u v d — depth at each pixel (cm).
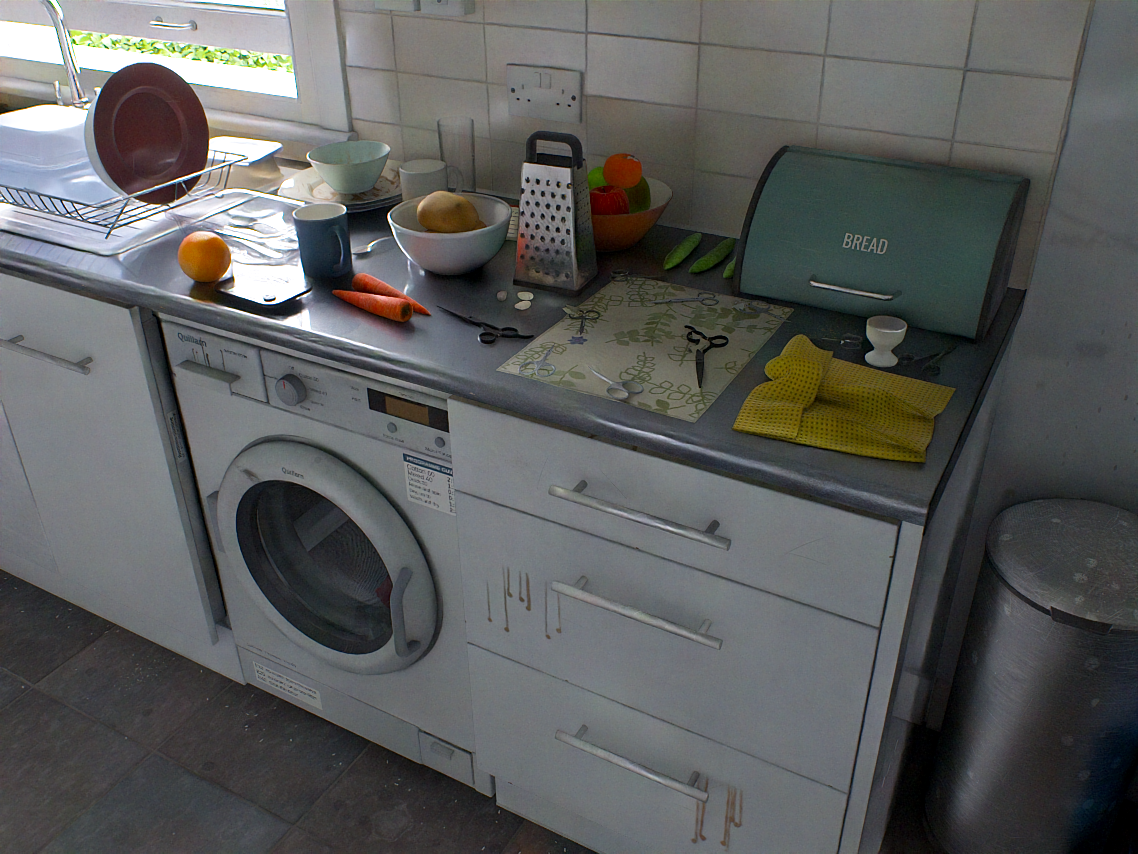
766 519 120.5
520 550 143.8
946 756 169.0
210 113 216.9
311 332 143.3
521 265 154.8
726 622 130.9
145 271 162.7
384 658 172.0
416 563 159.8
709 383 129.3
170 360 171.1
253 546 180.6
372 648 174.7
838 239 144.3
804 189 148.5
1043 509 155.1
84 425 186.0
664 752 148.2
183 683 211.5
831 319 145.1
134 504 189.9
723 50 159.7
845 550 117.0
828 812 137.4
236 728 201.0
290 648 194.5
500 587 149.5
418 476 154.2
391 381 147.5
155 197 181.5
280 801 186.0
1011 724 152.5
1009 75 141.8
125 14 225.5
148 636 222.1
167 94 181.2
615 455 127.4
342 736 199.0
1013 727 152.5
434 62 186.7
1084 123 140.6
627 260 164.6
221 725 201.7
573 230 148.8
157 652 219.3
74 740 198.7
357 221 181.3
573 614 144.4
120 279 160.0
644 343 139.0
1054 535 148.3
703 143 168.3
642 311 147.8
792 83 156.8
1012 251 144.9
